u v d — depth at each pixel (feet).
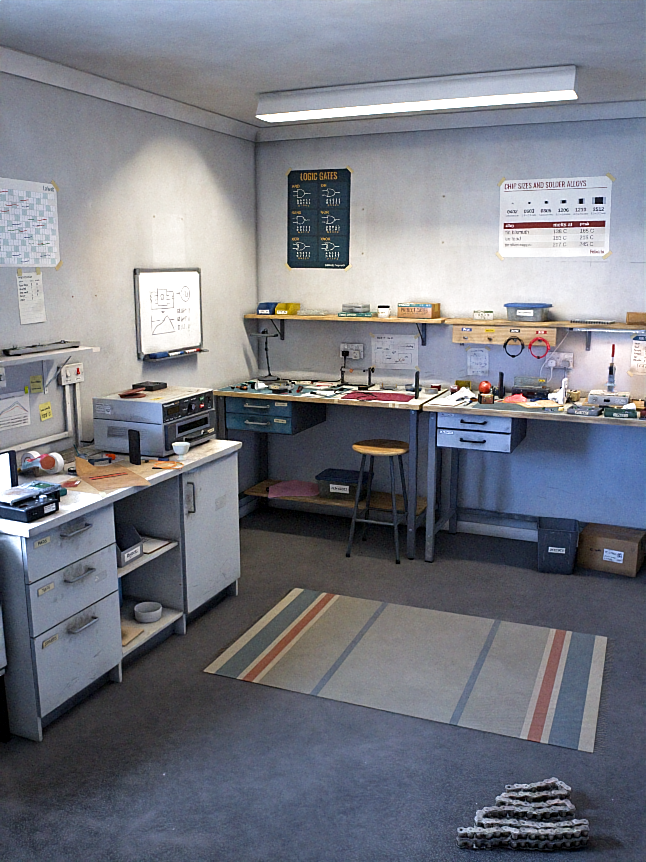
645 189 13.481
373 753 8.677
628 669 10.439
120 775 8.283
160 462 11.037
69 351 10.665
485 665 10.575
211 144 14.746
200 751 8.716
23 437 10.971
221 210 15.265
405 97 11.725
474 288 14.991
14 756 8.585
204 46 9.947
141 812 7.708
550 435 14.920
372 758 8.587
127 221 12.679
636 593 12.885
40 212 10.910
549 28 9.144
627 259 13.808
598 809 7.706
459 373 15.412
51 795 7.944
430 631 11.583
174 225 13.879
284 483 16.685
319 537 15.671
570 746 8.739
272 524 16.465
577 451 14.771
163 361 13.913
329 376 16.540
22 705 8.852
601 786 8.058
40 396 11.214
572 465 14.855
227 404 15.393
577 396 14.021
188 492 11.229
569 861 7.017
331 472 16.148
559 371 14.638
